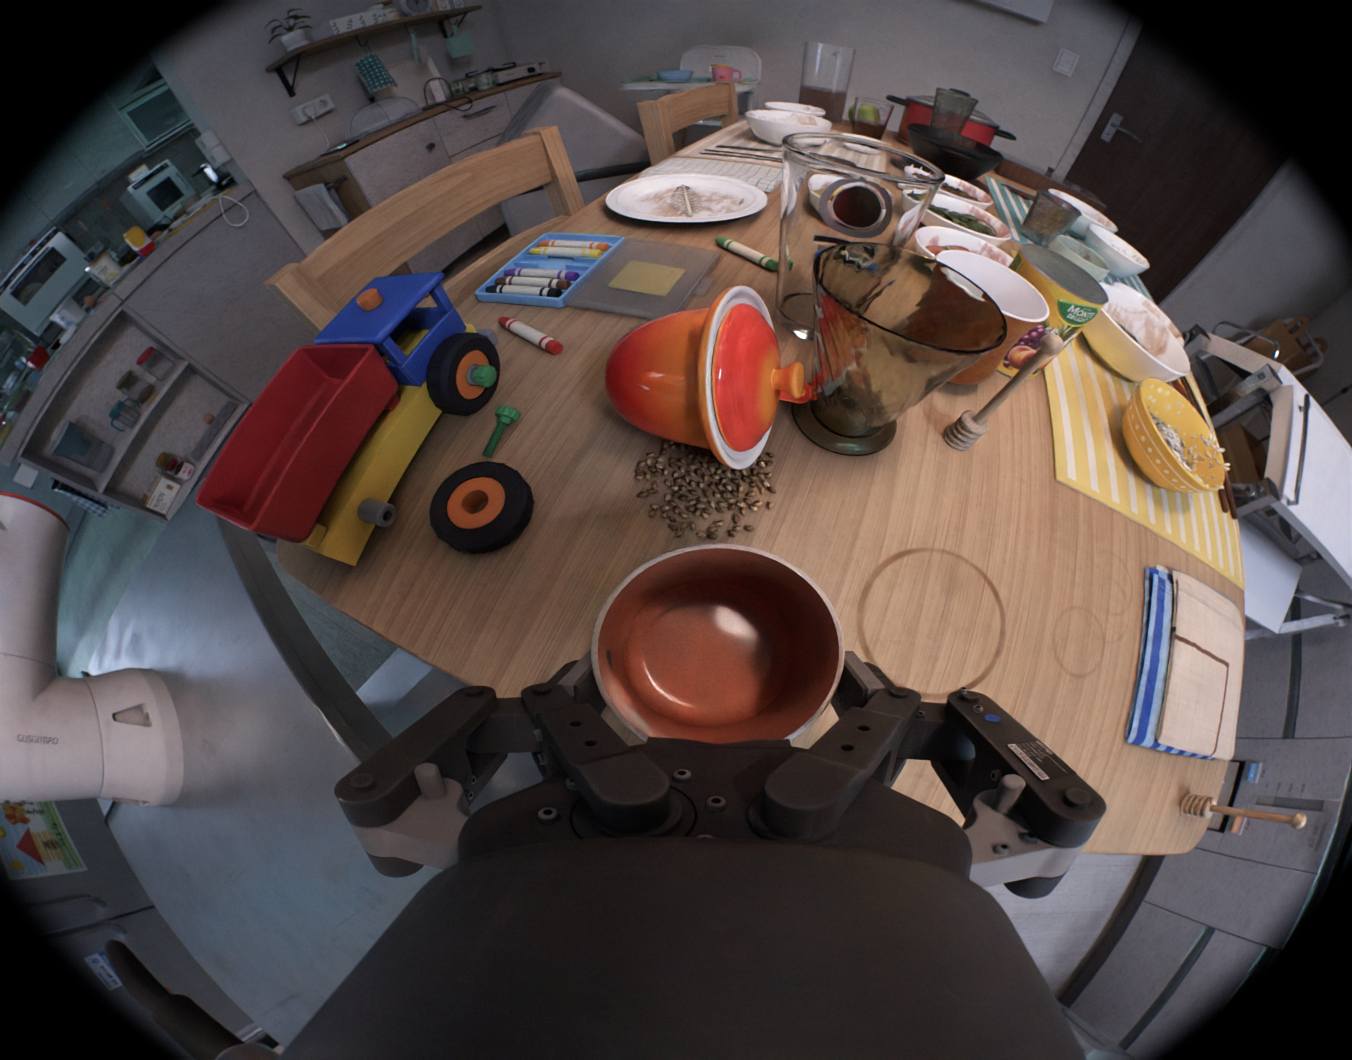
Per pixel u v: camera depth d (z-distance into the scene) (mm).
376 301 176
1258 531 364
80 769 97
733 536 223
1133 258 304
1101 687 182
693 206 334
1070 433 242
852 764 64
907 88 741
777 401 207
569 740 76
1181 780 145
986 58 454
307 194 735
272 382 166
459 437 257
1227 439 877
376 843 54
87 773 102
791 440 245
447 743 80
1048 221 306
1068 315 184
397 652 800
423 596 222
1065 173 752
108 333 542
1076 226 351
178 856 153
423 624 216
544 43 829
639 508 234
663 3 588
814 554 221
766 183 368
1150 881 494
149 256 475
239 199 613
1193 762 148
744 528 226
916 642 202
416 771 66
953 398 255
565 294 288
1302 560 325
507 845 50
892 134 534
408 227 316
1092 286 173
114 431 714
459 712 94
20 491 728
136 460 839
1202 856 368
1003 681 191
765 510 231
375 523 203
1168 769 151
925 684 194
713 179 358
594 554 226
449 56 722
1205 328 890
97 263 383
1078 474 230
